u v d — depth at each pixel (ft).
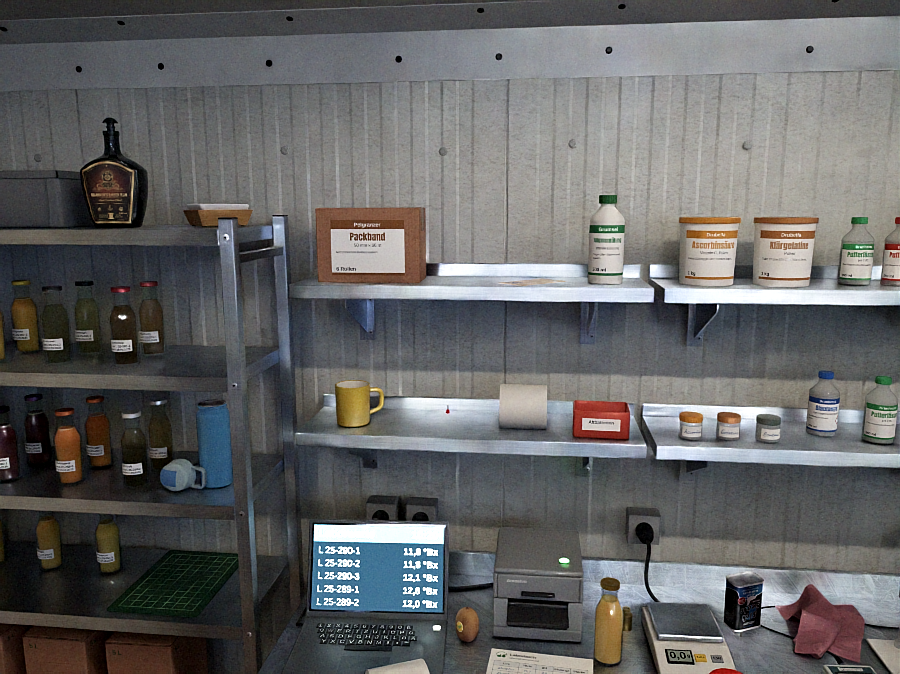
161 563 6.189
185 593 5.710
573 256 5.648
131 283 6.130
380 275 5.219
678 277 5.503
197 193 5.920
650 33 5.283
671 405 5.683
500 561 5.225
